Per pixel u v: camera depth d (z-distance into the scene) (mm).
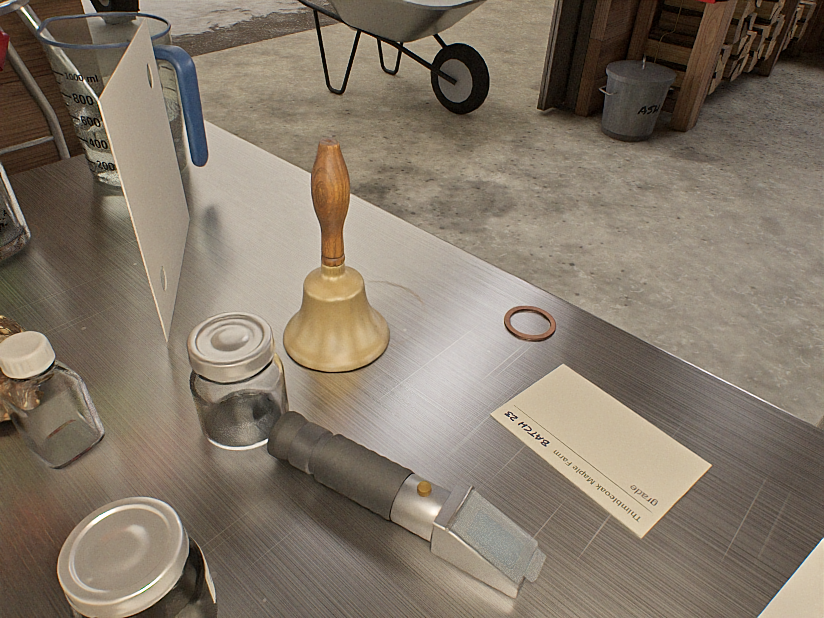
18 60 1034
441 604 320
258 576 328
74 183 660
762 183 2685
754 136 3095
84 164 696
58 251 559
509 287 539
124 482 371
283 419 374
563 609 320
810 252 2257
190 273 540
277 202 642
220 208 629
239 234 592
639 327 1887
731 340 1853
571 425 416
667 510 367
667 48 3158
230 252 567
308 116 3108
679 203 2518
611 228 2344
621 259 2179
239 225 605
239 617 311
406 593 324
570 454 397
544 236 2283
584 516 363
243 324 378
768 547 352
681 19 3183
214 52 3872
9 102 1239
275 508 361
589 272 2110
